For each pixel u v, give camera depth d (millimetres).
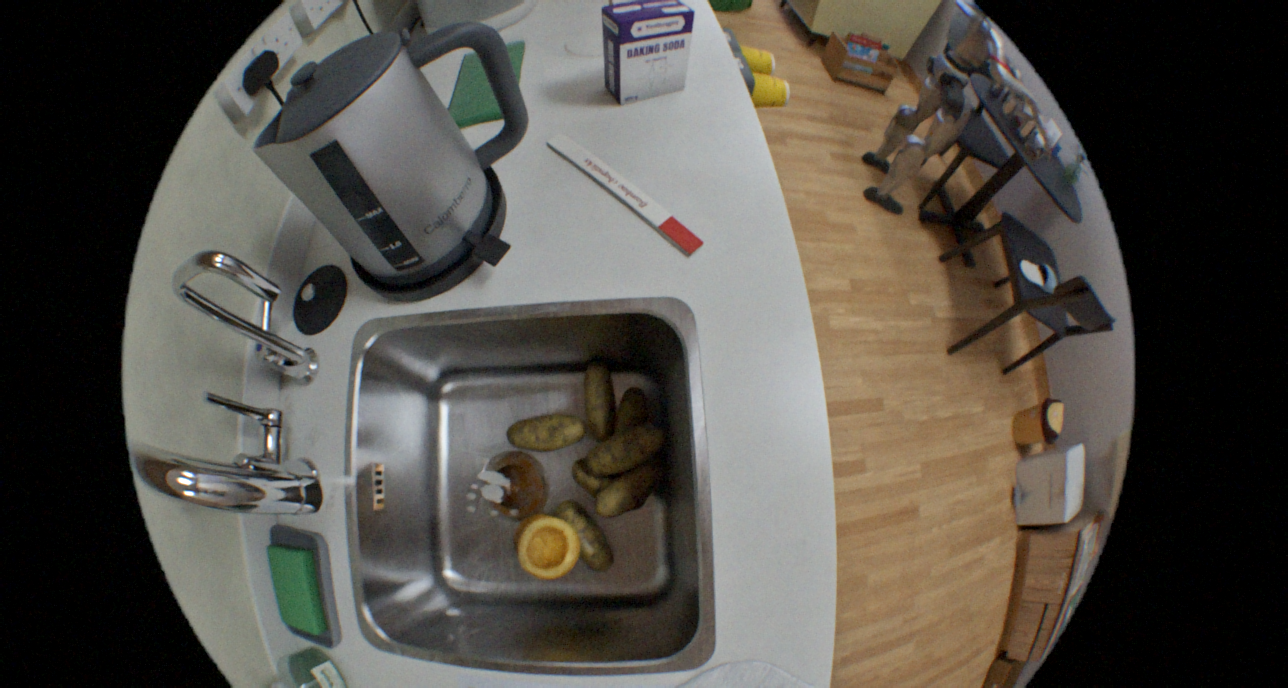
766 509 332
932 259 1393
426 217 297
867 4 1269
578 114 438
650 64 389
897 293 1348
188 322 209
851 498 1171
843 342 1297
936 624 1038
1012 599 1014
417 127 237
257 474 141
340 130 187
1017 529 1108
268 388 332
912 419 1232
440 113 260
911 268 1378
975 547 1106
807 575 317
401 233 292
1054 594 689
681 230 389
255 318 311
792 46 1738
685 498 384
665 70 406
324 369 359
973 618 1026
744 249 392
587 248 390
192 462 103
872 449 1209
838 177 1476
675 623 365
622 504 441
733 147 426
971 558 1096
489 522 506
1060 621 528
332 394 353
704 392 357
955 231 1397
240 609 213
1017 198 1192
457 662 293
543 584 485
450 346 434
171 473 86
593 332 422
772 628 306
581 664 299
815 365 364
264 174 293
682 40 366
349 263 389
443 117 266
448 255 350
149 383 147
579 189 408
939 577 1087
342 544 317
